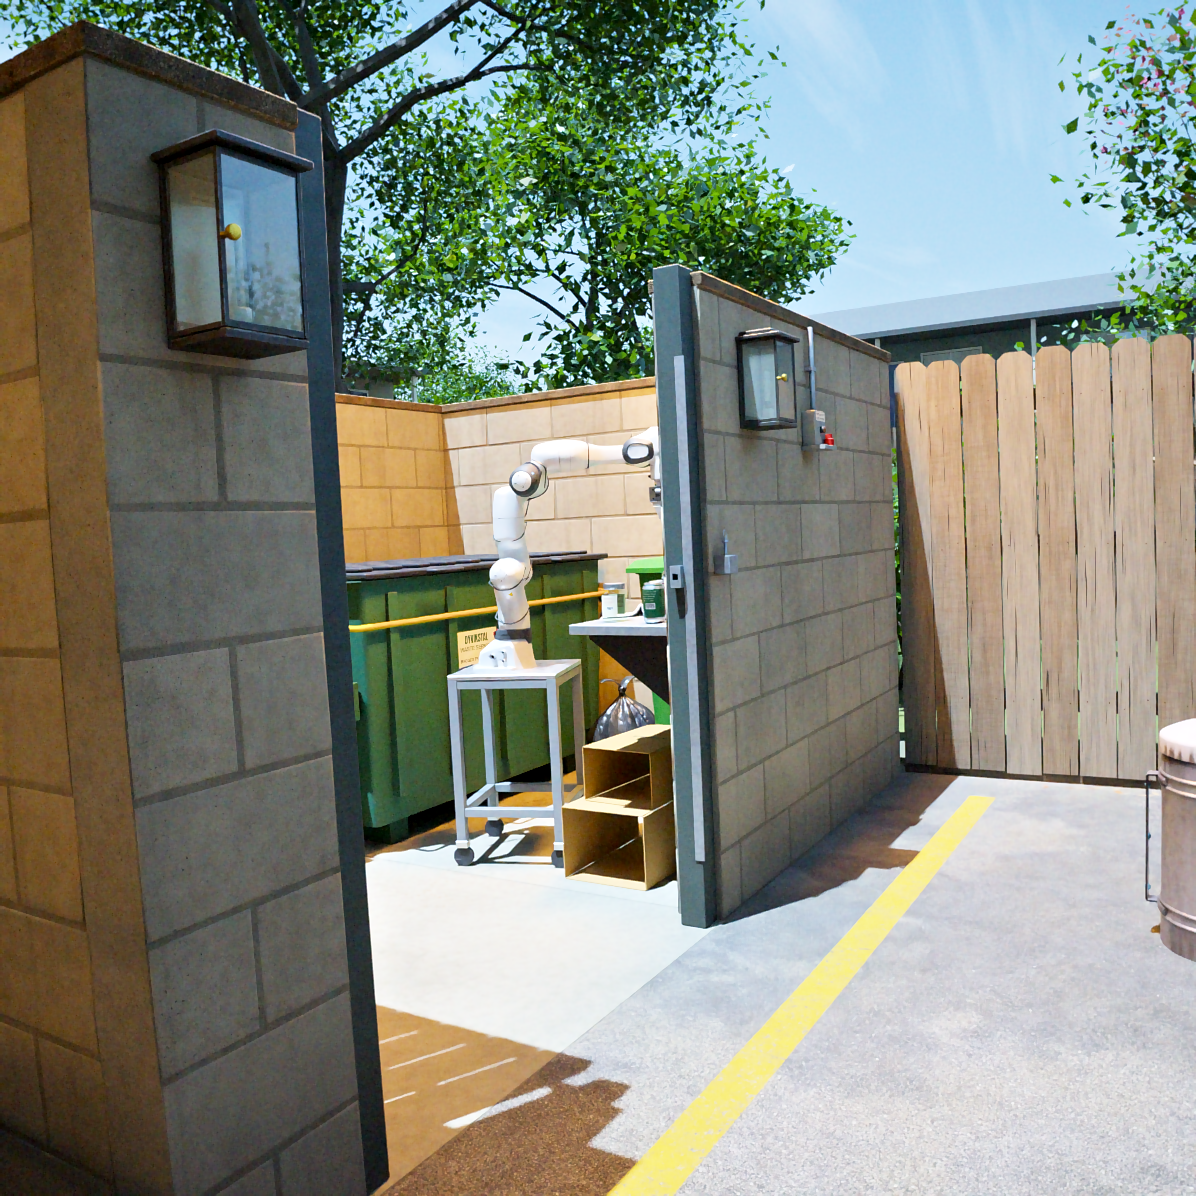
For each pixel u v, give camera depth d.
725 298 3.054
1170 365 3.973
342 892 1.756
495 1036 2.372
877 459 4.334
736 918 3.026
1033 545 4.292
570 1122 2.004
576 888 3.352
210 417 1.511
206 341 1.409
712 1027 2.367
